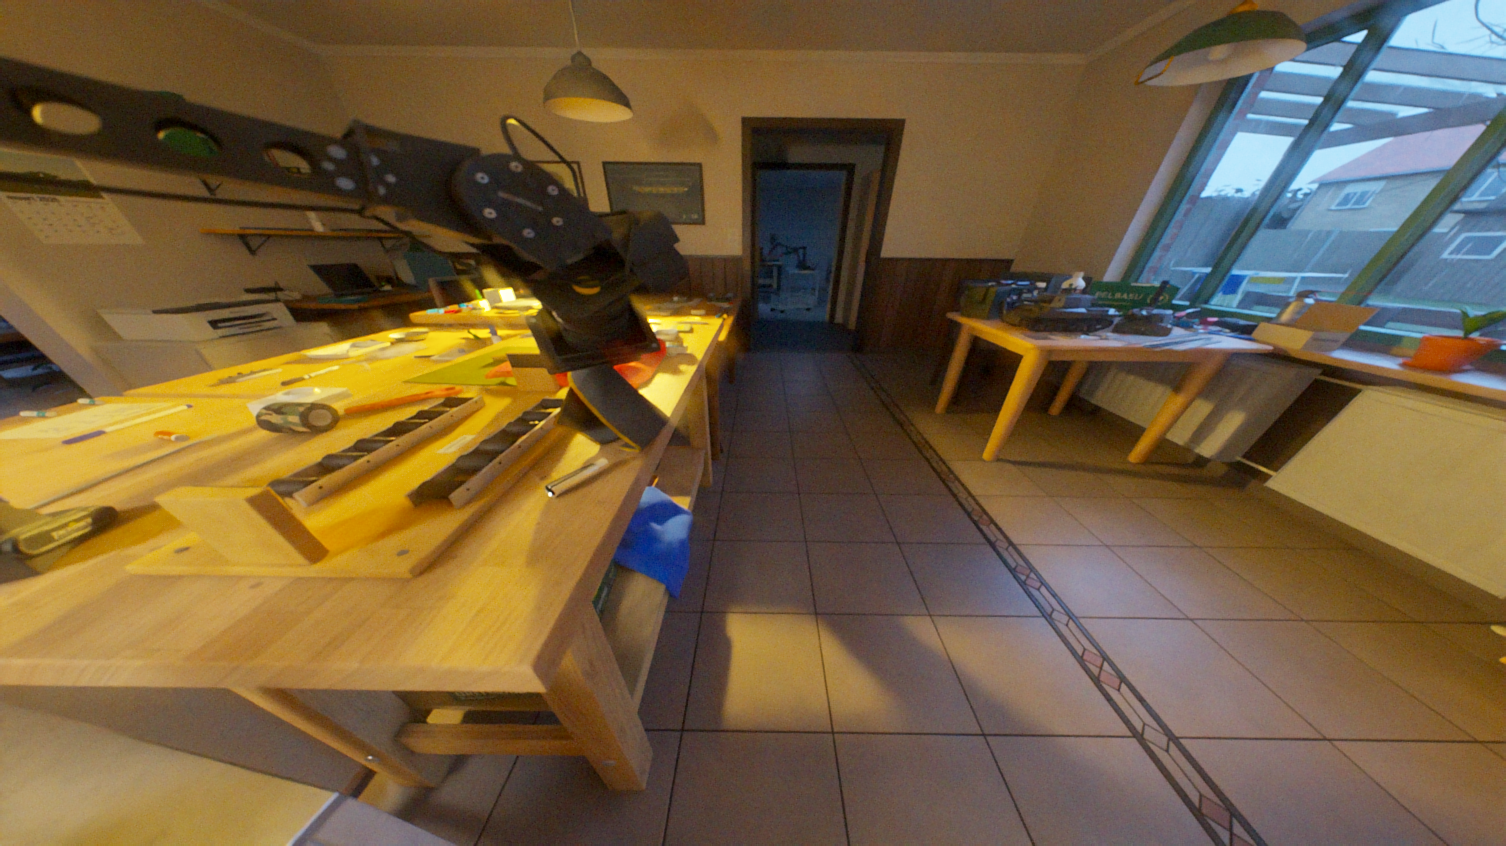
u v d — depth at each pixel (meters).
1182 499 1.605
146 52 1.852
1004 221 3.097
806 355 3.646
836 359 3.530
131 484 0.417
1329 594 1.168
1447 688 0.919
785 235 8.925
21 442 0.583
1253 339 1.552
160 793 0.280
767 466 1.807
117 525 0.357
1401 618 1.094
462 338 1.243
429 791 0.726
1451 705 0.884
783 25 2.224
